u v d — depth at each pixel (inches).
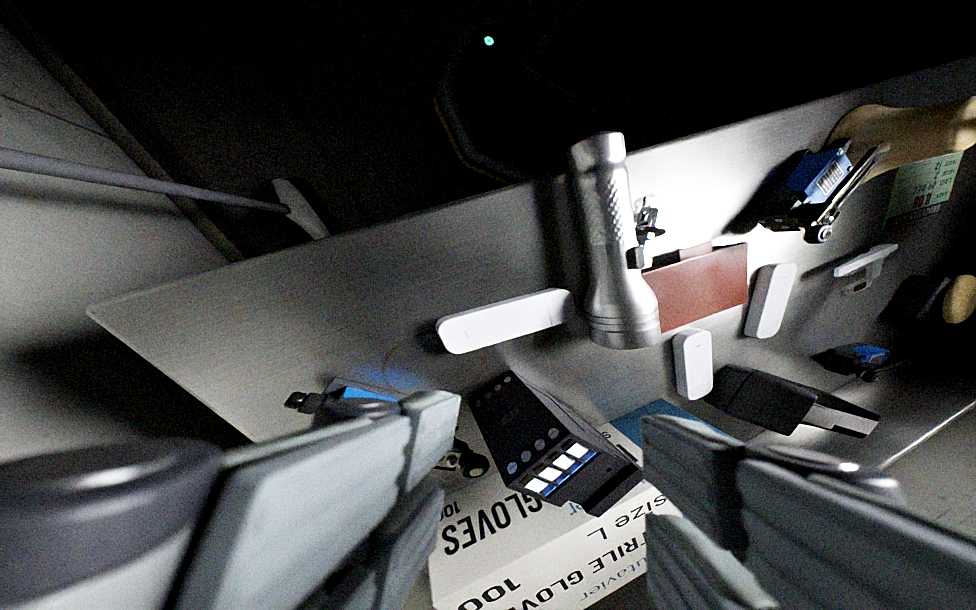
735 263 8.54
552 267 7.32
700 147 7.56
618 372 9.26
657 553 2.31
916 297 12.81
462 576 6.49
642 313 6.54
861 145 8.52
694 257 7.98
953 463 10.69
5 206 12.62
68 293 12.85
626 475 6.33
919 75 9.26
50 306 11.96
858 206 10.41
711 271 8.33
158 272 18.12
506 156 29.71
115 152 21.05
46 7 23.58
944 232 12.92
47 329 11.42
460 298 6.81
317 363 6.27
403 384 7.06
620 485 6.28
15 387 9.73
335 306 6.02
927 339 15.68
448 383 7.44
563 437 5.14
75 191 16.18
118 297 4.95
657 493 7.50
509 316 6.86
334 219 35.15
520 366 7.98
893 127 8.07
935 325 13.78
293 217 26.94
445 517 7.96
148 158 22.38
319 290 5.83
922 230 12.28
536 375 8.26
